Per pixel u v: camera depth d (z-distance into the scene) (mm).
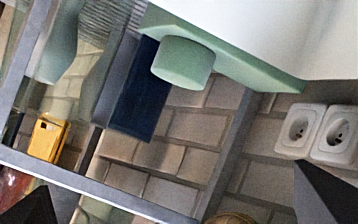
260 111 1159
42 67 1227
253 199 1100
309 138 954
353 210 97
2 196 2454
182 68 885
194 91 1393
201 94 1361
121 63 1407
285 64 802
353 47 737
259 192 1090
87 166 1714
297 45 799
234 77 1004
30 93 1681
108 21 1369
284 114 1098
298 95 1079
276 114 1118
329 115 932
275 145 1020
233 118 1227
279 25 785
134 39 1409
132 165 1554
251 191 1110
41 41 1210
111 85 1395
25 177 2011
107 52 1417
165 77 937
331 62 766
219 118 1272
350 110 897
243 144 1122
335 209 98
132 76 1724
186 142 1361
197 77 893
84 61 2102
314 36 798
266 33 783
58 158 2033
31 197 121
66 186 1032
